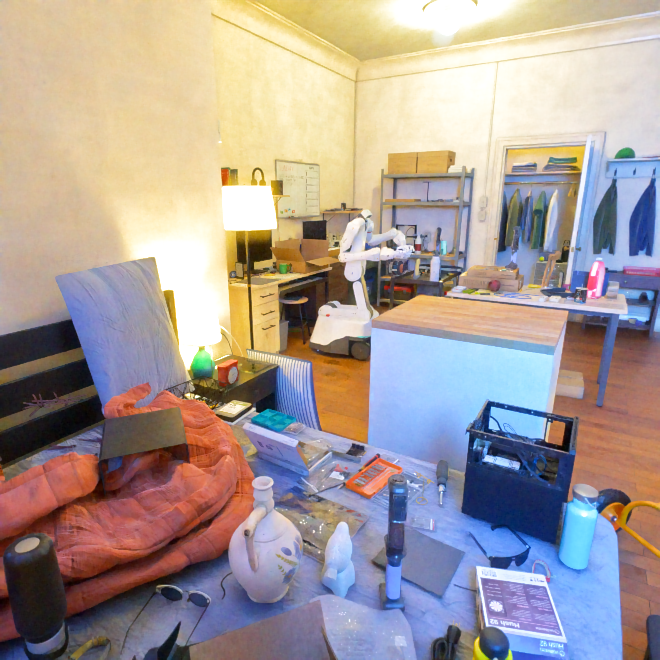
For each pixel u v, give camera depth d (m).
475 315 2.154
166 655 0.891
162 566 1.088
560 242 6.120
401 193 6.280
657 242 4.971
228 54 4.168
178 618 1.029
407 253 3.846
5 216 1.633
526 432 1.841
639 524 2.117
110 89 1.902
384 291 6.314
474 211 5.853
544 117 5.216
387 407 2.157
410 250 3.836
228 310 2.729
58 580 0.892
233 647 0.747
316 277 4.923
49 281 1.799
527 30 4.896
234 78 4.275
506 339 1.792
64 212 1.811
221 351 2.727
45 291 1.791
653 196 4.834
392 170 5.886
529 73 5.185
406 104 5.954
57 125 1.741
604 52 4.801
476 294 3.550
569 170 5.592
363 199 6.585
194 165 2.346
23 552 0.845
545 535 1.233
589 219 5.220
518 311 2.228
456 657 0.941
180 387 2.102
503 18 4.568
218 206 2.534
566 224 6.033
